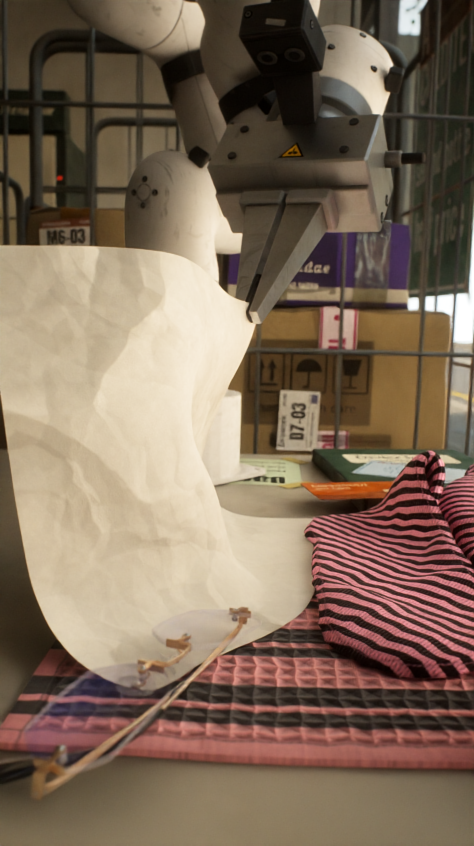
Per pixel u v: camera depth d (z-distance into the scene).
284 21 0.442
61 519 0.315
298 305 0.938
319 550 0.440
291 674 0.303
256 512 0.565
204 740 0.254
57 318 0.321
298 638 0.338
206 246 0.633
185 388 0.360
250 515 0.557
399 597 0.367
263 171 0.493
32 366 0.312
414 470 0.482
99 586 0.326
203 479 0.368
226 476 0.656
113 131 3.755
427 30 1.189
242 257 0.474
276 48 0.457
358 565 0.413
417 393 0.906
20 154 3.274
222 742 0.253
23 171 3.286
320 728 0.263
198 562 0.366
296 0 0.442
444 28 1.098
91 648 0.306
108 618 0.324
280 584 0.402
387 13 2.186
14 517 0.535
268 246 0.480
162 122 1.966
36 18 3.660
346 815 0.221
